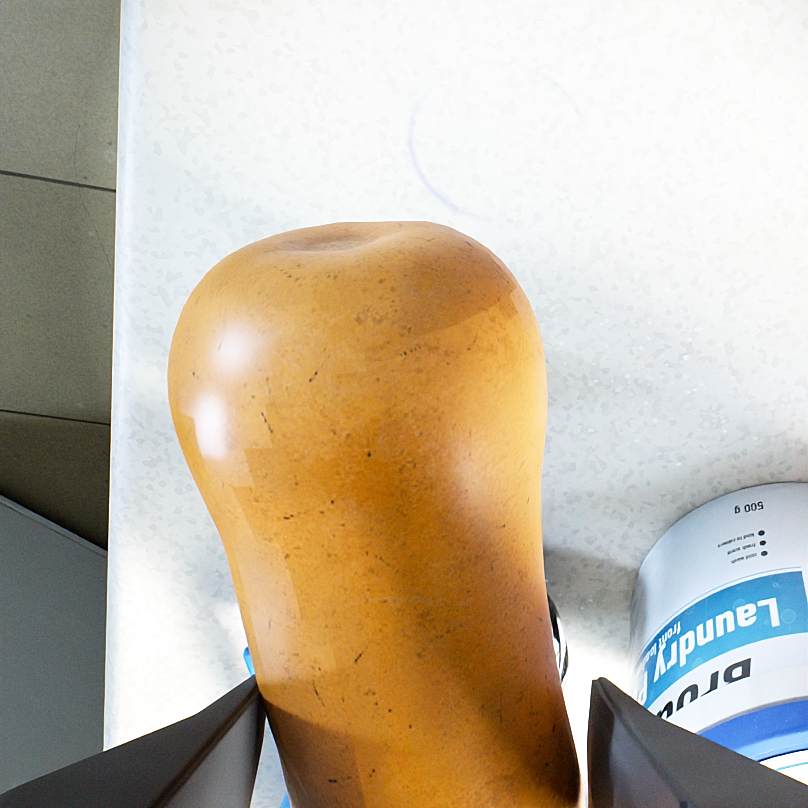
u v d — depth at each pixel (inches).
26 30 46.90
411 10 12.40
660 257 13.99
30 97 48.10
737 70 13.04
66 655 52.60
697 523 15.36
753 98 13.20
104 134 49.08
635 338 14.45
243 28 12.32
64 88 48.07
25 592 53.27
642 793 7.07
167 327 13.78
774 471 15.57
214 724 7.07
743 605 13.71
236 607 15.74
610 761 7.92
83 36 47.21
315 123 12.85
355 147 13.02
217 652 16.05
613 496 15.50
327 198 13.25
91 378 54.12
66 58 47.54
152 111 12.62
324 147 12.98
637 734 7.49
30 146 49.02
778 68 13.07
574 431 14.98
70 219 50.59
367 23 12.42
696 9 12.68
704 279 14.18
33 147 49.05
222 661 16.13
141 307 13.65
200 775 6.44
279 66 12.53
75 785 5.92
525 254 13.80
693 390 14.85
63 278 51.78
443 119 12.97
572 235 13.75
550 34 12.65
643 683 13.94
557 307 14.16
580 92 12.98
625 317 14.31
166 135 12.75
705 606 13.98
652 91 13.05
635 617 15.32
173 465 14.64
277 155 12.97
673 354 14.61
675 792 6.47
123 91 12.66
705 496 15.65
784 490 15.44
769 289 14.32
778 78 13.12
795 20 12.84
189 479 14.76
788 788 6.60
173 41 12.31
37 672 51.13
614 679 16.98
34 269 51.46
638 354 14.56
